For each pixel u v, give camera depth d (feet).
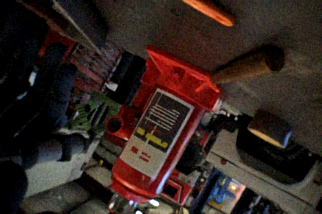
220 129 14.242
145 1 1.120
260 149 12.978
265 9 0.723
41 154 0.732
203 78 1.717
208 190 35.841
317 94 1.064
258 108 1.855
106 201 48.048
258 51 1.009
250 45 0.998
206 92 1.801
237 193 70.473
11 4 1.404
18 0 1.354
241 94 1.750
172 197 38.548
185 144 1.856
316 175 12.687
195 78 1.776
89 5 1.493
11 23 1.427
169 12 1.106
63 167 31.691
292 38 0.784
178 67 1.748
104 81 17.695
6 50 0.758
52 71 0.796
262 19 0.781
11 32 1.439
